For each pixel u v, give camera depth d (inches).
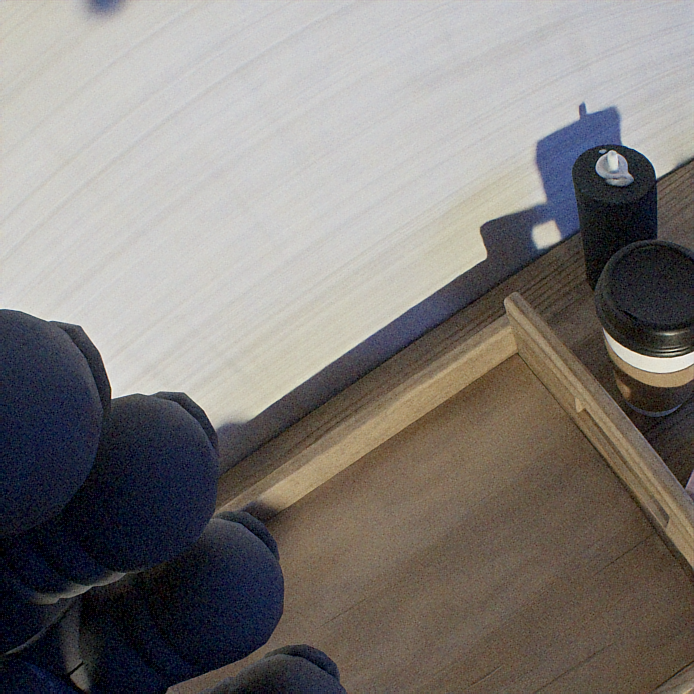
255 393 16.26
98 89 8.50
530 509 14.09
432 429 15.77
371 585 14.88
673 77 12.99
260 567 2.23
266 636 2.29
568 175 14.78
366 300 15.39
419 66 10.71
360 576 15.07
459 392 15.86
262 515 16.32
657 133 14.65
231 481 17.88
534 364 14.67
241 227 12.12
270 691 2.35
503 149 13.28
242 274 13.08
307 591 15.44
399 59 10.43
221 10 8.29
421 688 13.52
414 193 13.33
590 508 13.55
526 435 14.77
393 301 15.85
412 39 10.14
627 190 12.09
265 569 2.26
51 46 7.37
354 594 14.95
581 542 13.36
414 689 13.57
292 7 8.74
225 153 10.64
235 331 14.28
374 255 14.32
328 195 12.42
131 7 7.51
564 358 12.54
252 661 15.29
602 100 13.04
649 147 15.02
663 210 15.75
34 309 11.26
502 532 14.15
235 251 12.53
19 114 8.09
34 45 7.17
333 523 15.86
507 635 13.25
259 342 14.90
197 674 2.29
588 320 15.50
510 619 13.35
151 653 2.15
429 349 16.99
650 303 10.58
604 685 12.04
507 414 15.15
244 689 2.42
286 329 14.97
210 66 9.11
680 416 13.70
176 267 12.17
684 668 11.08
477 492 14.73
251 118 10.29
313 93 10.37
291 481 15.67
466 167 13.31
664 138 14.92
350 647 14.50
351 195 12.67
